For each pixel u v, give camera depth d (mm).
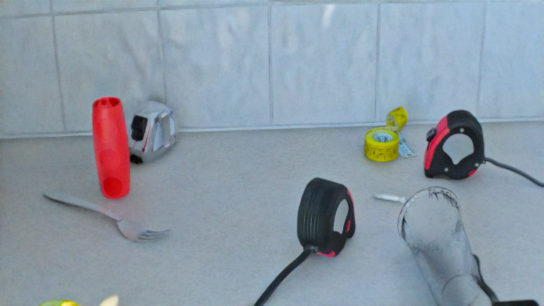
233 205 855
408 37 987
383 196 853
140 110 950
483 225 803
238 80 1004
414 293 706
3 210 854
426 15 976
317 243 736
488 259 749
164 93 1010
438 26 982
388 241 784
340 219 751
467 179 892
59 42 978
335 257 762
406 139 988
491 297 688
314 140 992
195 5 965
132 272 746
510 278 719
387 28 982
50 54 984
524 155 941
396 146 937
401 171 914
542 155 939
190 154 966
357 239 789
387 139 960
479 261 742
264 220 826
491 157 938
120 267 754
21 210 853
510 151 951
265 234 802
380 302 696
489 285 711
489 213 824
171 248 783
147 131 938
